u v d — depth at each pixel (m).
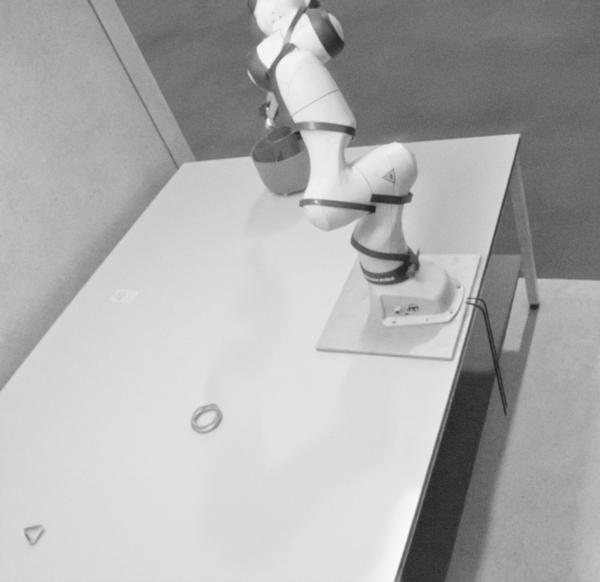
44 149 2.056
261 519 1.240
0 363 1.945
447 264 1.576
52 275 2.105
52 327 1.989
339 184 1.272
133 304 1.930
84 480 1.469
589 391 2.005
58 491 1.470
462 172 1.861
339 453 1.294
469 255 1.573
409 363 1.405
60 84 2.096
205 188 2.318
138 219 2.318
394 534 1.126
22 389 1.806
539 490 1.825
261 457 1.352
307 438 1.349
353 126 1.286
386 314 1.489
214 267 1.929
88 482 1.460
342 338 1.512
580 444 1.884
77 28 2.143
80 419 1.630
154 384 1.634
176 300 1.871
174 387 1.601
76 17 2.136
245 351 1.611
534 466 1.885
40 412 1.704
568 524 1.723
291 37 1.312
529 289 2.271
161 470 1.416
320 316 1.614
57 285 2.124
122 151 2.352
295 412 1.412
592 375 2.043
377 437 1.292
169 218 2.245
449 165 1.910
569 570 1.632
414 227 1.749
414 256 1.431
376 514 1.167
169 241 2.130
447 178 1.864
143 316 1.868
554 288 2.370
